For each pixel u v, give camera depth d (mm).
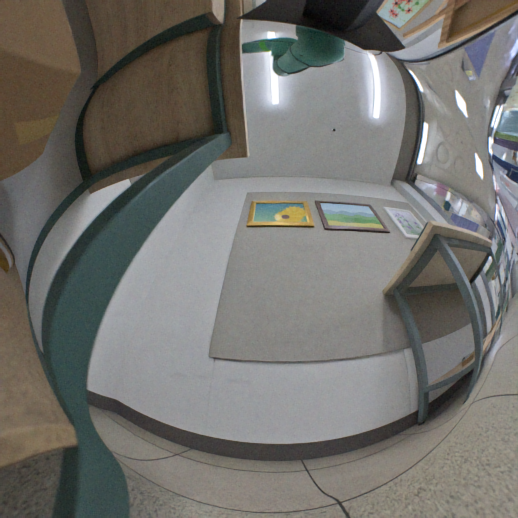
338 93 1183
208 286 962
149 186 130
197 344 739
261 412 541
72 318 56
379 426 423
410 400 464
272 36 549
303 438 454
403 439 249
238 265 1045
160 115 313
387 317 763
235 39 136
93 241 78
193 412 528
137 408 491
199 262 1090
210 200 1663
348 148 1672
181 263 1091
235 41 146
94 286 78
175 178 172
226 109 325
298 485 159
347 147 1665
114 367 570
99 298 82
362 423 457
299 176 1989
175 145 359
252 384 621
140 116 298
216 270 1039
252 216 1359
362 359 653
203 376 640
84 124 201
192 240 1245
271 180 1935
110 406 418
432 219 1287
